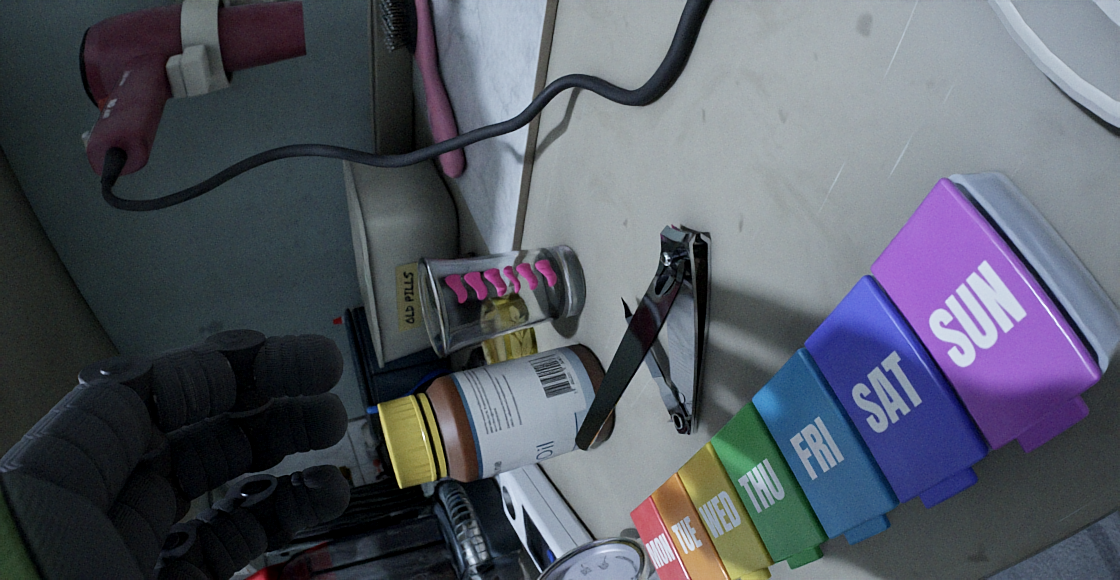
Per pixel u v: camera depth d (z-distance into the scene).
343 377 0.921
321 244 0.691
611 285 0.245
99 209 0.502
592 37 0.213
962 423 0.076
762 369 0.162
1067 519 0.073
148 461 0.087
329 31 0.489
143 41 0.321
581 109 0.236
